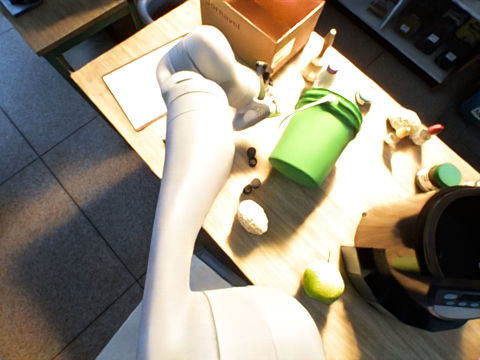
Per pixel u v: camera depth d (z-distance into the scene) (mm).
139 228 1444
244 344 126
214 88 253
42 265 1352
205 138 210
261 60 722
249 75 417
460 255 546
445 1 1889
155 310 130
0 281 1316
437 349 597
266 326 135
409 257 452
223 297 152
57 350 1250
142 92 727
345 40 1945
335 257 640
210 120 223
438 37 1685
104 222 1438
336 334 590
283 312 145
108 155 1551
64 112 1609
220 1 665
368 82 801
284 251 635
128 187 1505
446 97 1863
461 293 430
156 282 140
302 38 753
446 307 461
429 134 716
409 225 468
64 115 1604
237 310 141
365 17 1884
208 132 215
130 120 700
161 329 123
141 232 1438
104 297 1331
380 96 789
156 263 149
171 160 204
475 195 459
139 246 1416
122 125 699
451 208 576
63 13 815
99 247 1399
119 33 1316
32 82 1653
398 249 482
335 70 653
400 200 575
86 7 829
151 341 121
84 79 731
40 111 1600
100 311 1312
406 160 732
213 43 276
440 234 556
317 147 547
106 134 1588
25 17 800
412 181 715
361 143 737
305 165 544
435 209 445
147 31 795
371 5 1835
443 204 447
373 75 1870
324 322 596
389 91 1840
